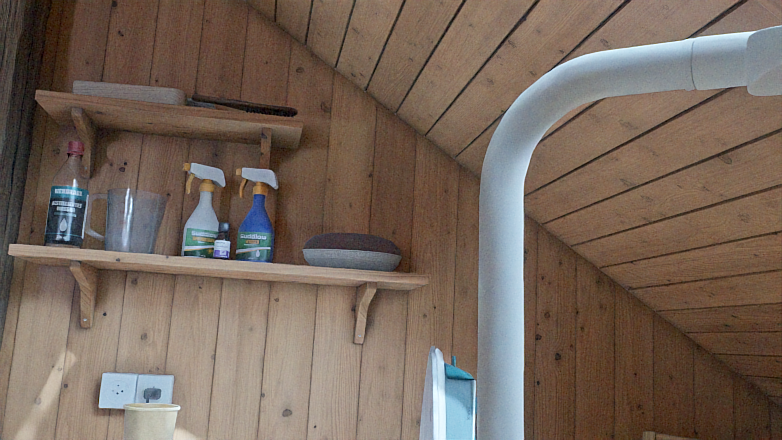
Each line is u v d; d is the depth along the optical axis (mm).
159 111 1548
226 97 1772
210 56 1781
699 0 905
